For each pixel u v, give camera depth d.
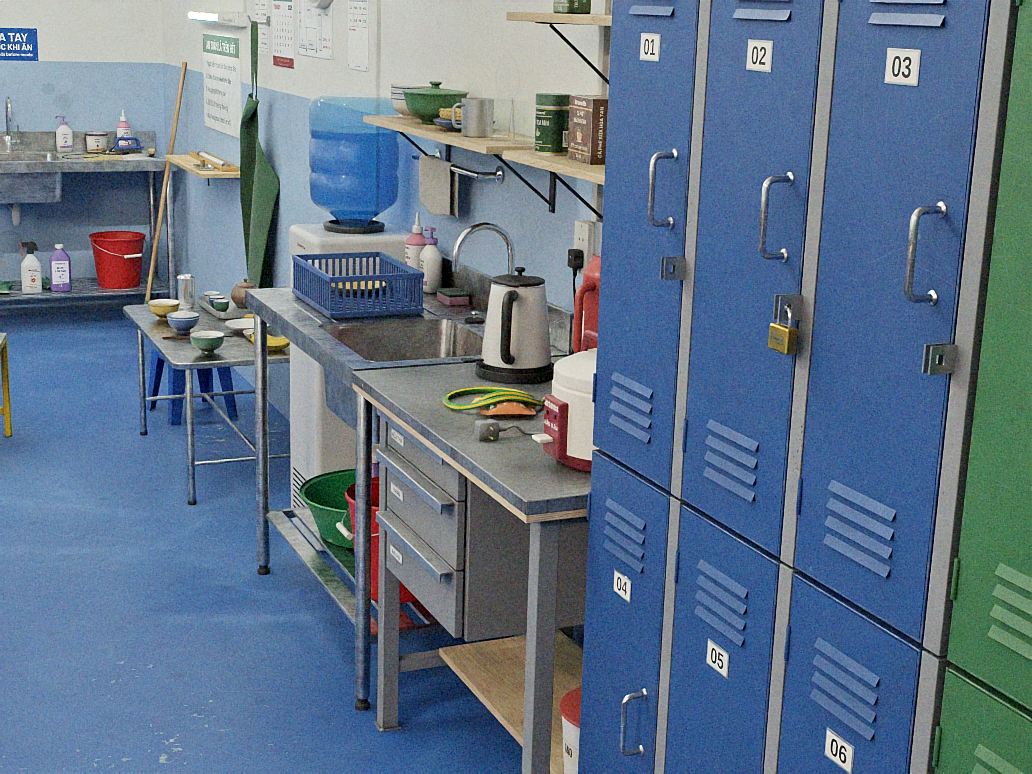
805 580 1.985
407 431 3.122
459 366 3.457
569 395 2.673
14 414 6.061
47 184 7.345
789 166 1.948
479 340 3.795
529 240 3.811
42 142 7.744
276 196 6.021
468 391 3.211
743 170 2.048
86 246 7.974
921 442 1.745
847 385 1.868
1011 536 1.619
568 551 3.087
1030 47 1.541
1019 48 1.555
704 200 2.147
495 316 3.317
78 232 7.940
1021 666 1.620
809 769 2.008
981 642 1.676
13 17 7.562
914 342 1.744
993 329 1.621
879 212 1.785
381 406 3.210
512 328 3.301
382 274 3.939
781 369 1.999
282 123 5.860
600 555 2.539
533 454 2.799
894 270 1.768
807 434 1.955
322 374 4.486
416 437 3.020
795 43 1.916
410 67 4.509
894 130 1.749
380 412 3.276
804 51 1.900
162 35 7.867
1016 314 1.587
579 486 2.621
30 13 7.589
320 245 4.389
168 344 5.133
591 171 2.998
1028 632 1.600
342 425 4.551
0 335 5.635
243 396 6.442
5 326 7.627
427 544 3.158
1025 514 1.597
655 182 2.210
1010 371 1.602
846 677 1.913
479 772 3.360
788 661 2.035
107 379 6.652
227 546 4.686
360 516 3.510
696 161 2.160
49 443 5.689
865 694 1.875
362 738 3.497
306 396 4.594
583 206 3.517
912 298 1.691
